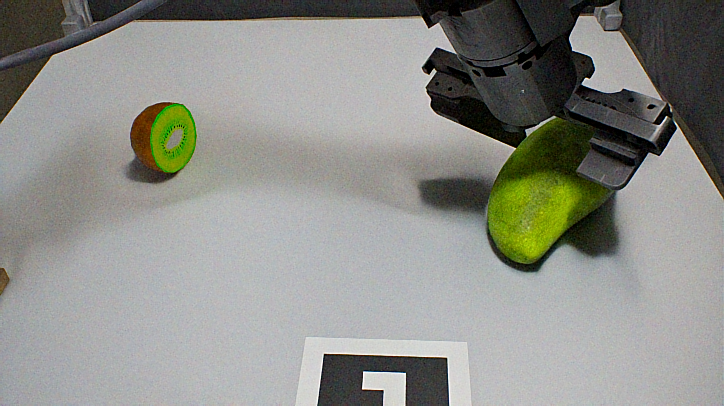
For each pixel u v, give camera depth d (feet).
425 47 2.388
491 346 1.387
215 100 2.143
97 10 2.578
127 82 2.241
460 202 1.738
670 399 1.284
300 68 2.290
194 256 1.606
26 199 1.782
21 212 1.742
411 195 1.763
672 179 1.792
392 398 1.297
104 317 1.467
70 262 1.598
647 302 1.469
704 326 1.415
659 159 1.860
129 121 2.060
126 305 1.492
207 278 1.550
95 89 2.211
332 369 1.350
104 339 1.421
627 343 1.386
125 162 1.899
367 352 1.381
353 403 1.290
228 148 1.941
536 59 1.226
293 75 2.255
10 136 2.011
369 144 1.942
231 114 2.079
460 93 1.527
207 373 1.350
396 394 1.303
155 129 1.748
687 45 1.955
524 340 1.397
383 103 2.110
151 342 1.412
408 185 1.795
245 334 1.423
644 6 2.278
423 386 1.315
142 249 1.628
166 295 1.512
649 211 1.696
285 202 1.752
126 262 1.595
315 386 1.321
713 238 1.617
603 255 1.581
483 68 1.247
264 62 2.327
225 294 1.511
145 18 2.603
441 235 1.644
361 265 1.572
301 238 1.646
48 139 1.994
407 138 1.962
